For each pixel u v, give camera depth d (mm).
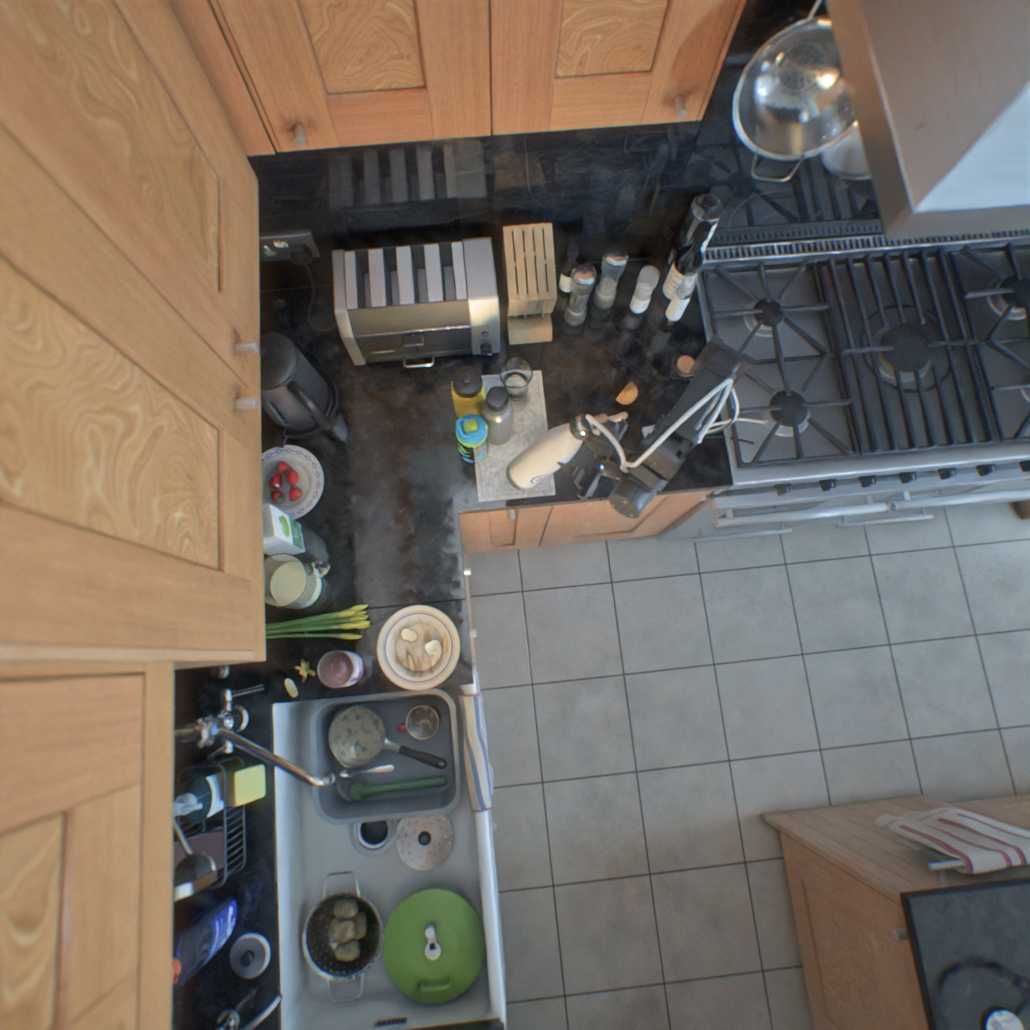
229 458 1004
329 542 1525
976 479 1739
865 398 1587
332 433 1583
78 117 676
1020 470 1746
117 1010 602
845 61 798
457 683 1460
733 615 2406
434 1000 1429
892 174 732
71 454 625
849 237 1683
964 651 2389
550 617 2396
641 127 1260
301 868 1561
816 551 2463
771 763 2294
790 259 1685
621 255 1476
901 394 1591
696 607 2411
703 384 1114
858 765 2297
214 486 955
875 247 1677
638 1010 2120
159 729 723
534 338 1631
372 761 1656
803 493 1723
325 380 1598
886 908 1527
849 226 1646
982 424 1593
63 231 632
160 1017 670
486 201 1424
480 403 1481
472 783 1443
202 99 1024
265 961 1327
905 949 1466
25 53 601
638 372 1629
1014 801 2084
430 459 1573
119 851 628
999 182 689
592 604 2408
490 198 1416
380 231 1486
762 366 1647
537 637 2379
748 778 2282
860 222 1633
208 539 917
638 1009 2121
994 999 1337
